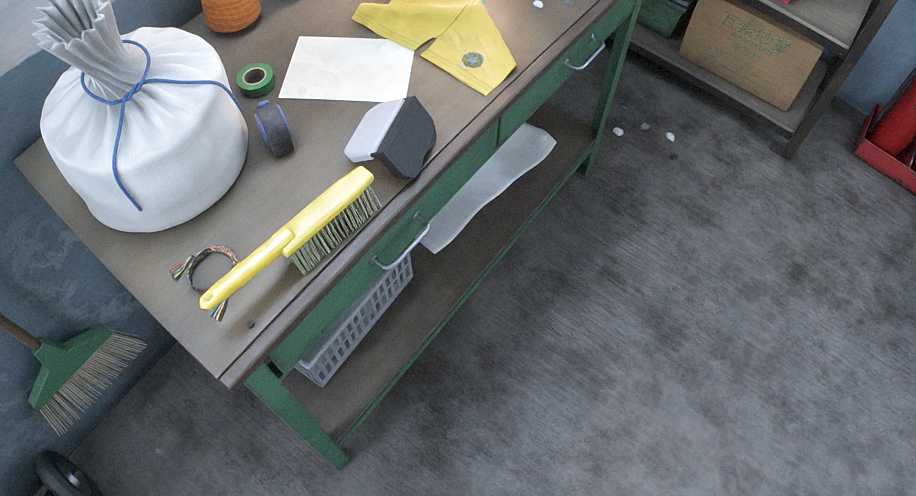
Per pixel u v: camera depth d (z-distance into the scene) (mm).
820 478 1462
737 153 1971
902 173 1907
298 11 1058
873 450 1499
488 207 1607
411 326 1438
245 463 1432
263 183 872
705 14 1827
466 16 1032
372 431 1490
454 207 1597
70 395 1208
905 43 1813
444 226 1571
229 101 816
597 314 1669
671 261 1759
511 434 1502
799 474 1467
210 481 1404
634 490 1443
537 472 1458
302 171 885
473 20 1036
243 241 824
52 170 872
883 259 1797
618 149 1952
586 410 1538
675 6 1900
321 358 1383
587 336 1637
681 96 2084
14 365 1108
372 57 1002
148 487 1384
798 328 1670
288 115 936
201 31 1029
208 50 790
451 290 1487
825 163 1975
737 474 1466
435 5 1029
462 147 920
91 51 621
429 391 1546
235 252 815
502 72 987
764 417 1541
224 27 995
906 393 1580
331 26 1039
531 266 1732
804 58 1726
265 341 756
